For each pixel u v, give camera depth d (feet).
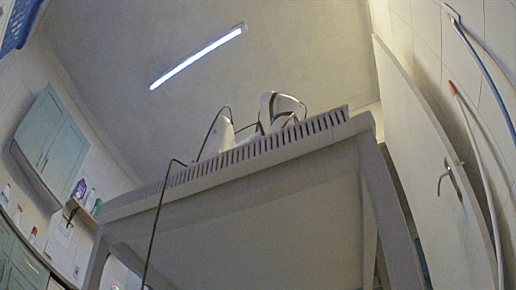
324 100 8.236
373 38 4.889
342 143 1.482
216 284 2.813
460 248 2.444
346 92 8.013
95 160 8.458
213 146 2.400
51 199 5.533
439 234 3.352
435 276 3.714
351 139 1.468
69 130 6.447
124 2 6.068
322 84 7.876
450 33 2.414
